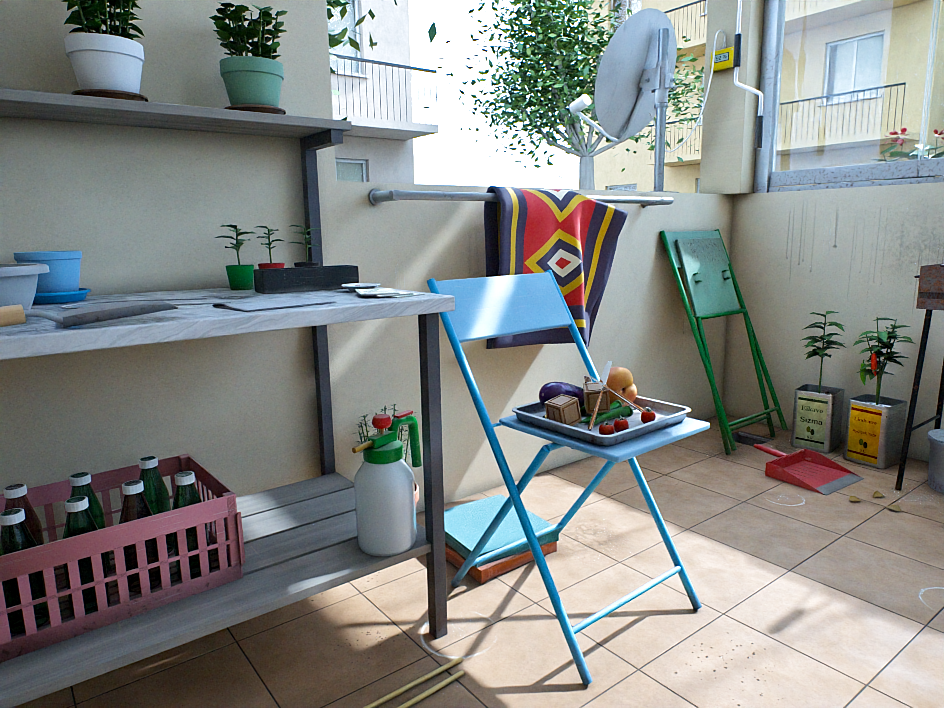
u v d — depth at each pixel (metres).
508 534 1.712
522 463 2.273
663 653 1.333
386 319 1.861
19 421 1.355
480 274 2.047
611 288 2.437
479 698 1.213
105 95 1.237
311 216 1.639
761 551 1.741
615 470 2.342
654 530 1.873
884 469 2.305
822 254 2.578
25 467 1.372
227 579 1.215
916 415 2.385
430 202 1.899
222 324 0.998
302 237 1.676
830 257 2.555
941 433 2.109
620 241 2.432
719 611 1.474
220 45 1.429
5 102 1.132
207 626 1.089
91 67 1.226
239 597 1.167
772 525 1.891
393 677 1.274
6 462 1.351
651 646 1.355
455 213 1.958
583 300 2.037
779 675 1.261
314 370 1.746
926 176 2.313
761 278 2.791
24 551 1.000
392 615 1.481
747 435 2.732
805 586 1.569
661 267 2.605
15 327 0.922
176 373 1.532
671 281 2.657
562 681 1.255
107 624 1.090
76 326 0.921
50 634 1.038
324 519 1.489
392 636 1.404
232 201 1.558
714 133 2.794
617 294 2.462
